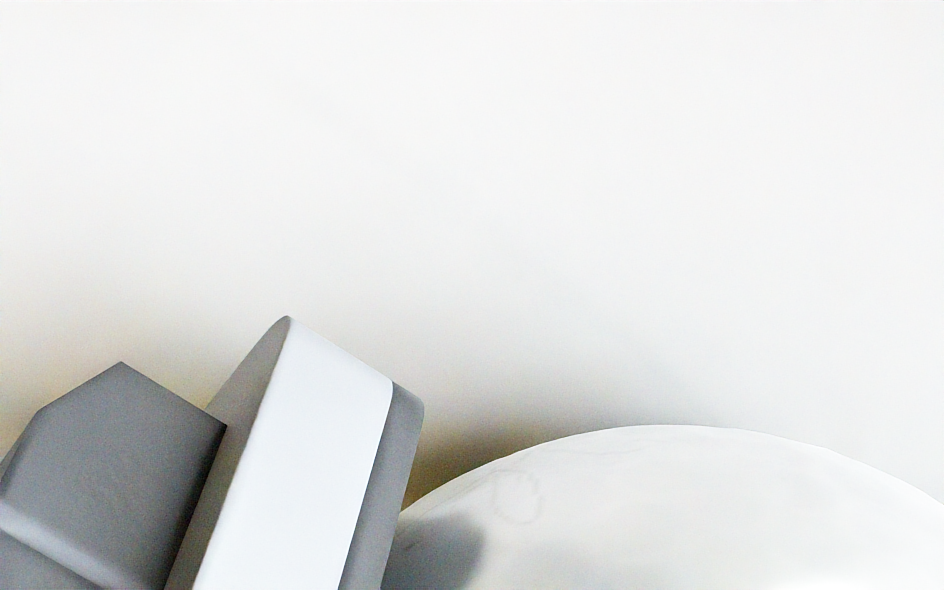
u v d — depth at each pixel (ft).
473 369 0.316
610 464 0.259
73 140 0.297
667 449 0.262
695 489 0.250
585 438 0.277
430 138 0.295
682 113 0.291
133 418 0.246
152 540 0.235
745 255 0.303
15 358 0.319
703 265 0.304
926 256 0.302
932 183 0.295
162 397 0.252
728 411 0.318
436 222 0.302
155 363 0.318
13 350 0.318
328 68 0.289
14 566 0.219
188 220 0.304
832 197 0.297
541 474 0.261
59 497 0.230
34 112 0.295
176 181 0.300
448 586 0.246
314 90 0.291
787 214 0.299
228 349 0.316
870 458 0.322
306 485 0.237
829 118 0.290
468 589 0.243
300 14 0.285
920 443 0.320
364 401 0.254
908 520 0.254
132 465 0.241
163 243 0.306
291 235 0.305
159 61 0.290
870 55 0.285
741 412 0.318
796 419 0.319
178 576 0.227
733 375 0.315
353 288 0.309
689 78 0.288
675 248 0.303
